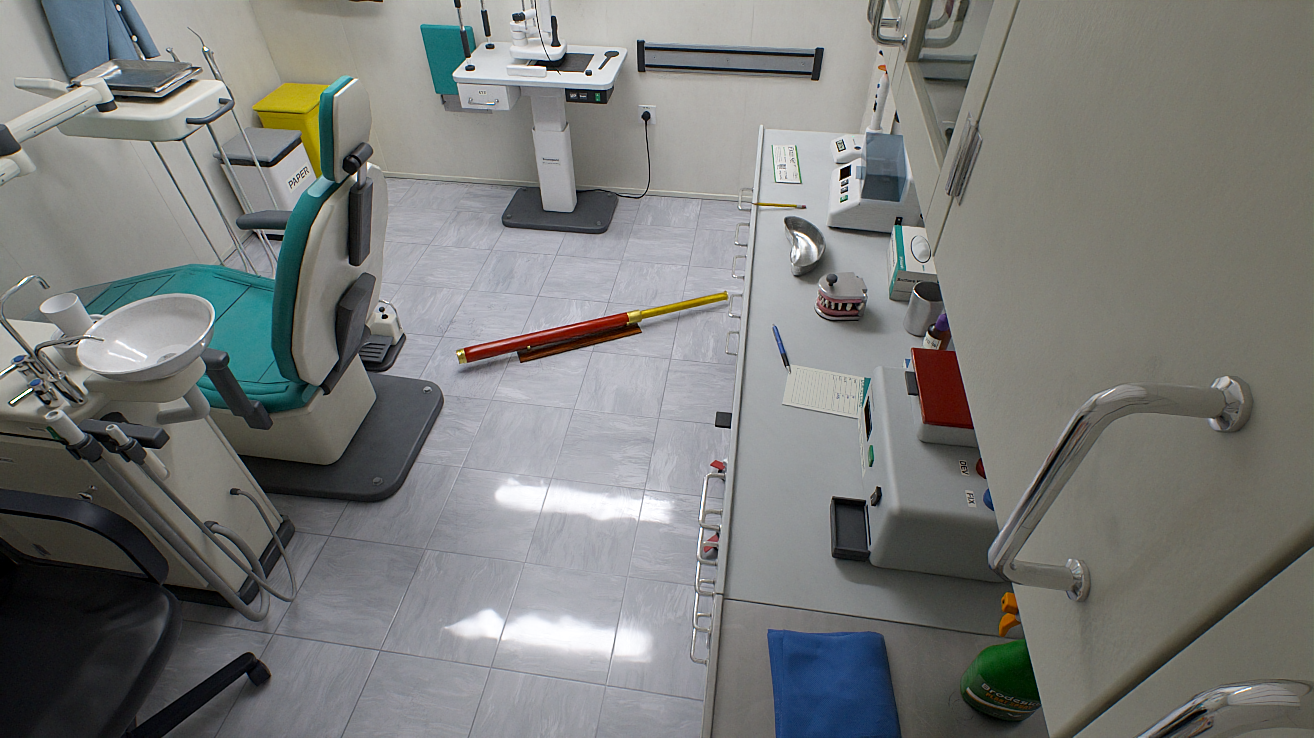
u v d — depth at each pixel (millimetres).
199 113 1996
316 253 1523
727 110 3074
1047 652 308
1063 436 230
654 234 3172
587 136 3266
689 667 1734
